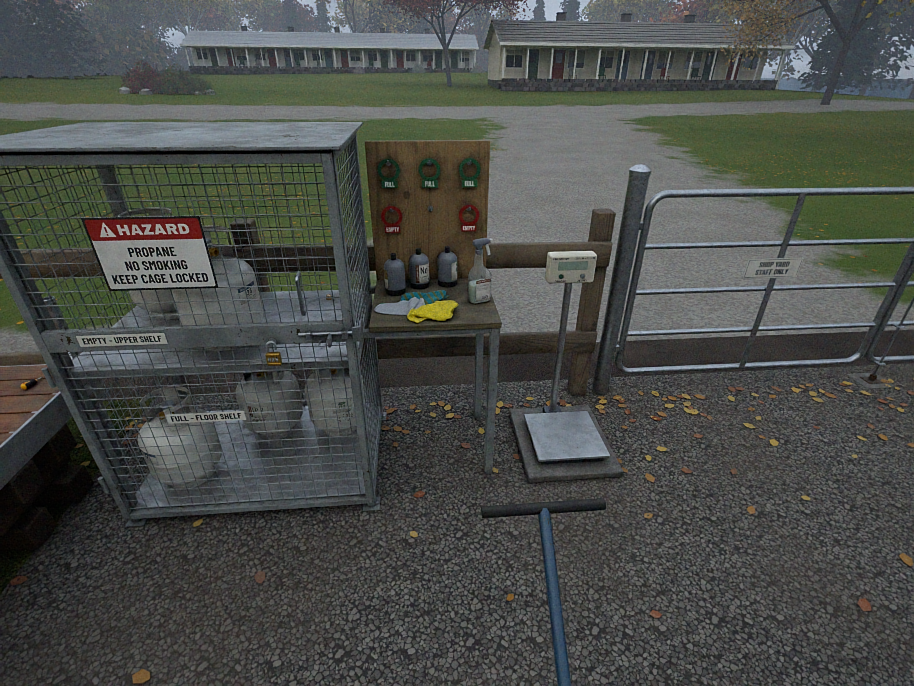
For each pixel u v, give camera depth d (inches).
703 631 71.23
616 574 79.18
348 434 103.14
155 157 56.72
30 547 81.89
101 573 78.74
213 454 89.13
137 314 87.62
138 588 76.48
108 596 75.27
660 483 96.83
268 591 76.20
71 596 75.25
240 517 88.60
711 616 73.20
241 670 66.16
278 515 89.21
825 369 134.53
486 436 93.58
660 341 148.16
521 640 69.90
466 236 93.74
